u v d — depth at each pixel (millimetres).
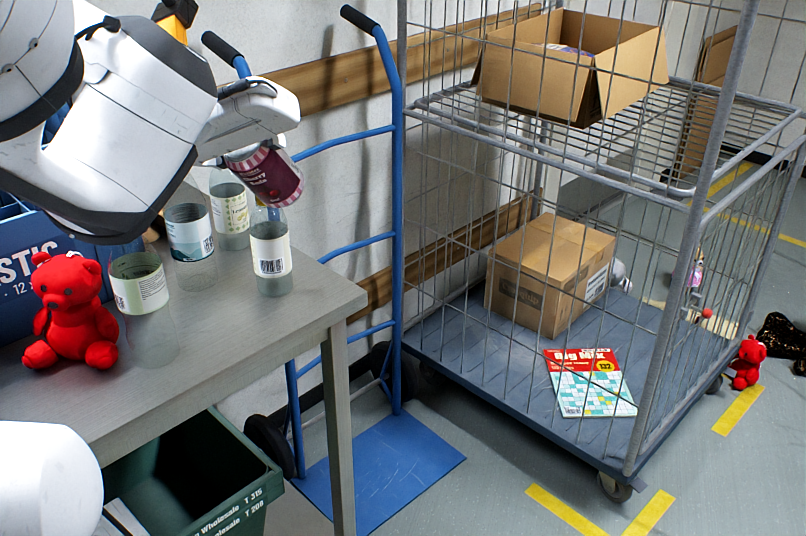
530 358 2071
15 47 346
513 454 1987
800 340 2398
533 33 1796
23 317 995
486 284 2229
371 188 1954
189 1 767
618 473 1718
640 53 1643
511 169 2440
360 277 2073
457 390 2205
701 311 1524
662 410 1896
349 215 1932
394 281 1831
